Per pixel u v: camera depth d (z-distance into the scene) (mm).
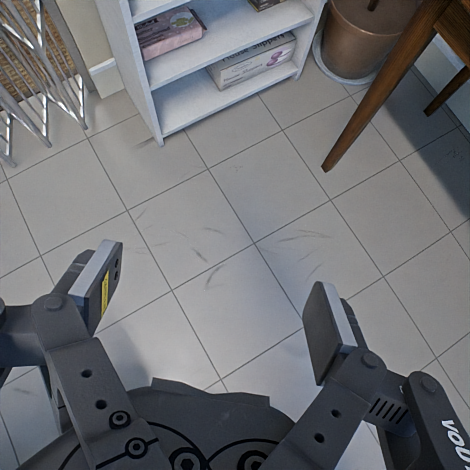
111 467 62
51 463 67
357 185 1228
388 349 1096
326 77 1333
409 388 105
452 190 1242
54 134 1224
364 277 1149
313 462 73
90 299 112
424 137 1290
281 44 1160
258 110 1283
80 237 1139
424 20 612
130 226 1156
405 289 1146
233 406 88
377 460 1014
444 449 88
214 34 995
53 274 1106
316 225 1186
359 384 101
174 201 1184
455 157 1276
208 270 1132
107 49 1098
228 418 85
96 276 118
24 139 1215
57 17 949
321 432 80
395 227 1197
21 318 101
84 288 112
